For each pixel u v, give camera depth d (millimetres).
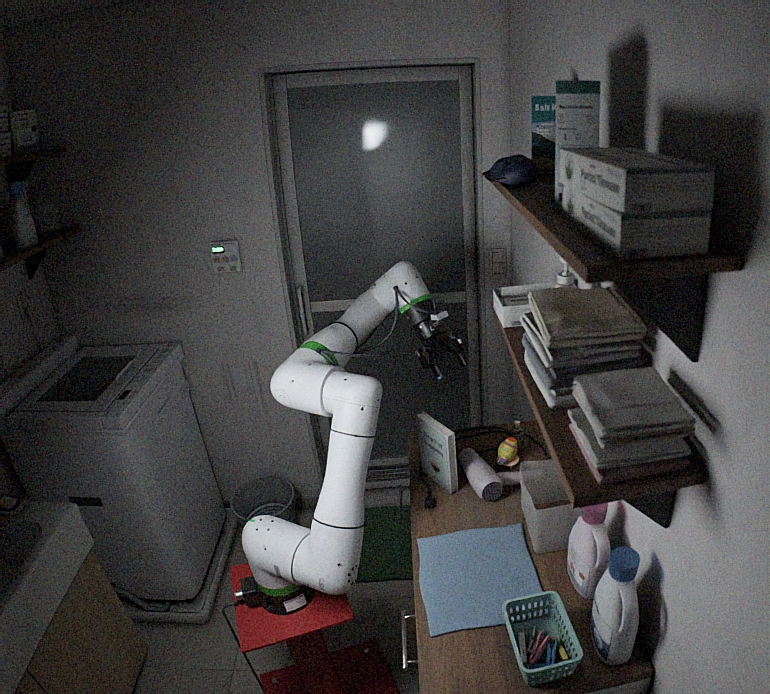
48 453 1403
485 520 1256
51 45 1566
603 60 982
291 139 1947
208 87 1741
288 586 1130
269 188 1893
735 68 570
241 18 1690
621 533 1031
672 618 786
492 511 1286
